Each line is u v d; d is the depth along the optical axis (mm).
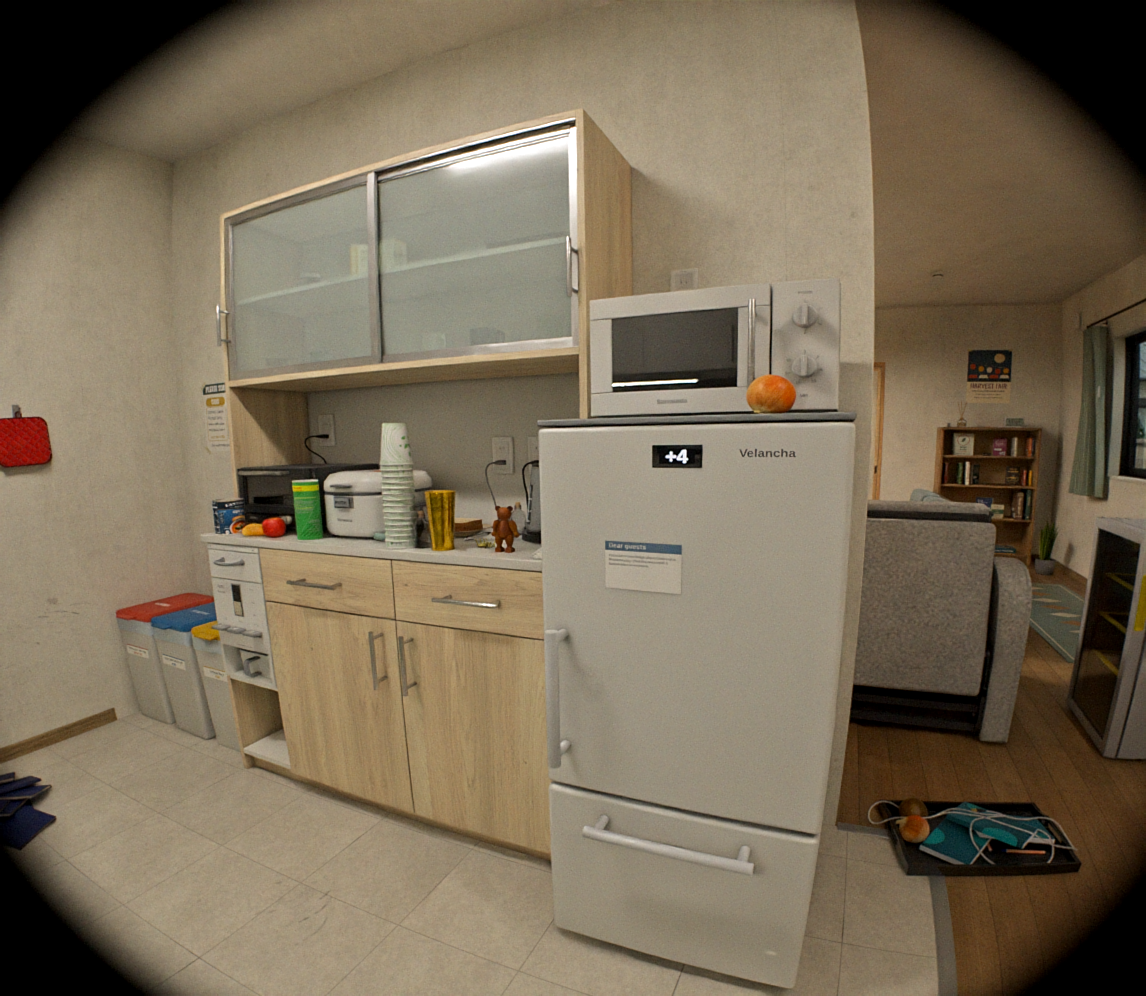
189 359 2265
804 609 876
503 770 1382
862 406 1360
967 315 4870
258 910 1219
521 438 1710
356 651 1508
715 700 954
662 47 1383
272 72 1627
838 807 1542
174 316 2270
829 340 966
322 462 2031
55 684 1920
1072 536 4349
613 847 1079
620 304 1095
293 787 1747
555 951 1143
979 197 2617
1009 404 4857
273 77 1656
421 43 1563
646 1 1371
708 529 913
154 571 2284
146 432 2220
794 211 1343
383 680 1469
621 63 1431
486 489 1785
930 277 4101
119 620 2103
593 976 1075
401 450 1394
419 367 1455
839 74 1240
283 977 1032
